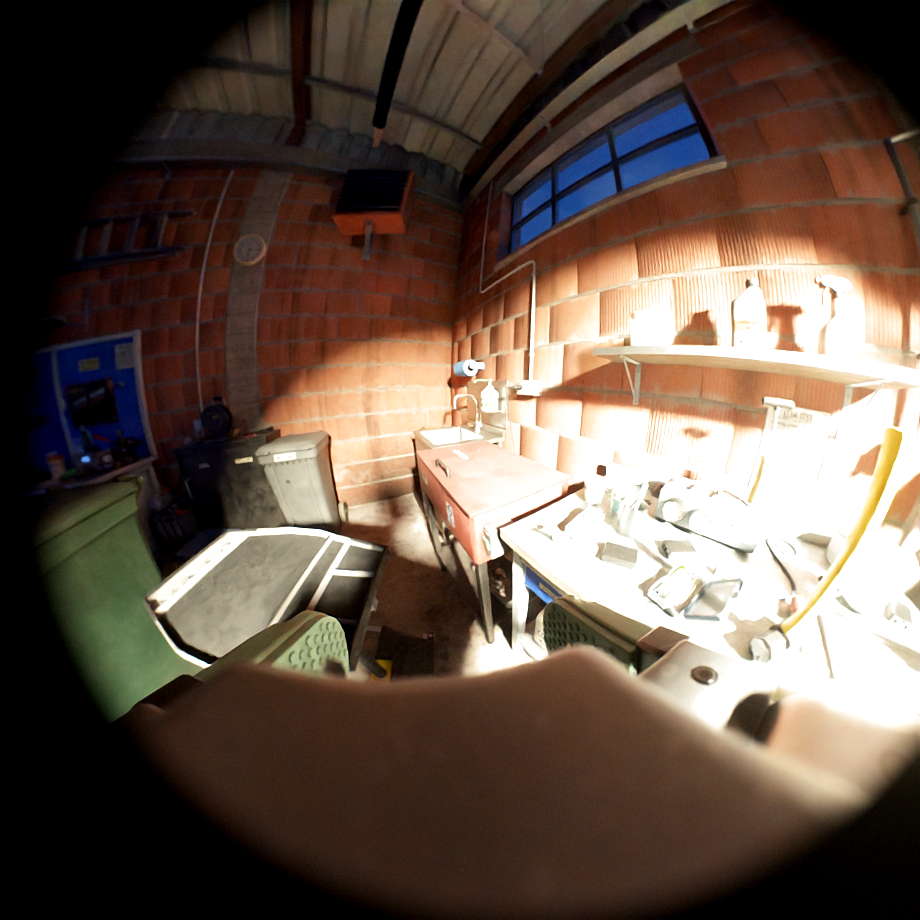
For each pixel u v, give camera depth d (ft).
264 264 2.302
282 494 2.943
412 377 6.490
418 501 6.483
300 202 2.174
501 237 4.367
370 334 5.206
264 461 2.578
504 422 4.942
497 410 4.990
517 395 4.488
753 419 1.449
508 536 1.614
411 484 7.164
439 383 7.204
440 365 7.065
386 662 1.644
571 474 3.593
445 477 2.480
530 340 3.961
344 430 5.278
